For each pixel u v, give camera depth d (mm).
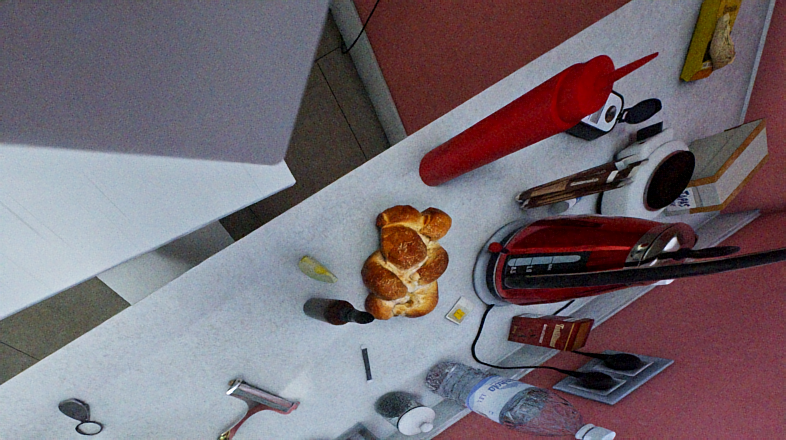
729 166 472
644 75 415
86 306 1007
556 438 443
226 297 354
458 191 397
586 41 362
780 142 523
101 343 329
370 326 454
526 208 426
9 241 243
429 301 407
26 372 316
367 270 373
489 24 663
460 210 413
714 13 390
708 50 410
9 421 333
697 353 441
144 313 330
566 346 492
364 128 1052
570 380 503
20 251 248
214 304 353
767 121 515
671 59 419
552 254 376
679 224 311
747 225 599
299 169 1040
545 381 537
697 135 511
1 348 977
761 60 474
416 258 347
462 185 395
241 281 351
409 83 889
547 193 390
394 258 350
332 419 523
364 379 504
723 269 264
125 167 247
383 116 1030
